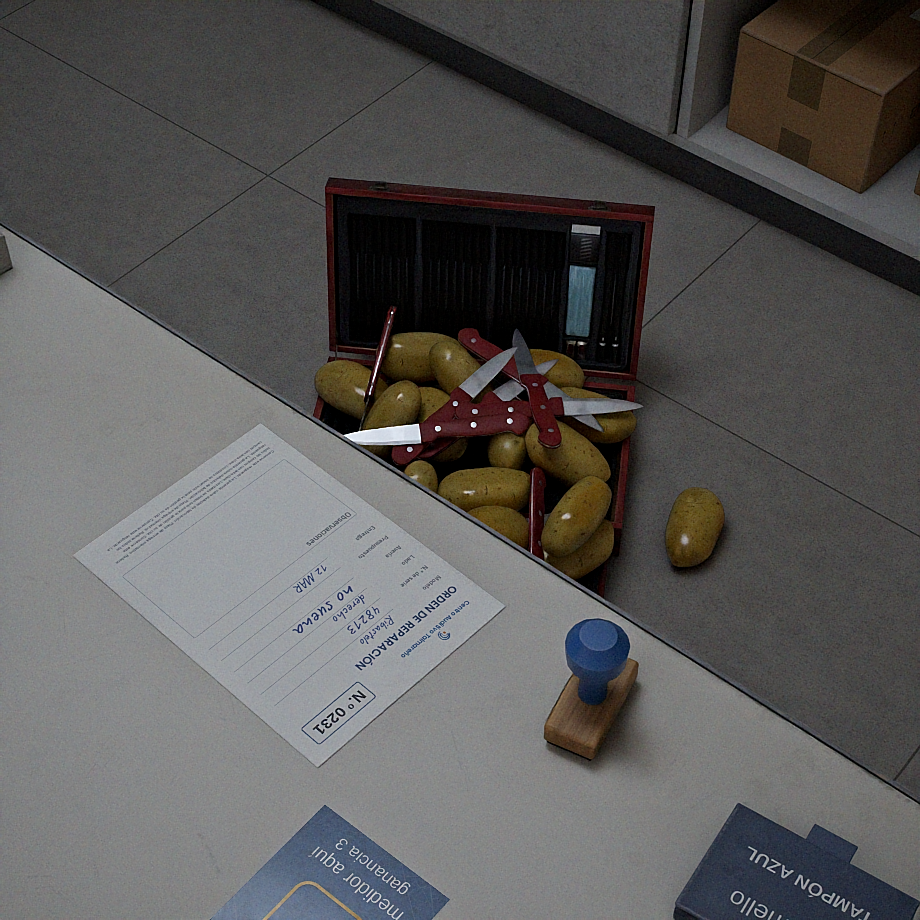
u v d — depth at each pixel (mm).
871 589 1925
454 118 2517
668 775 893
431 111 2528
